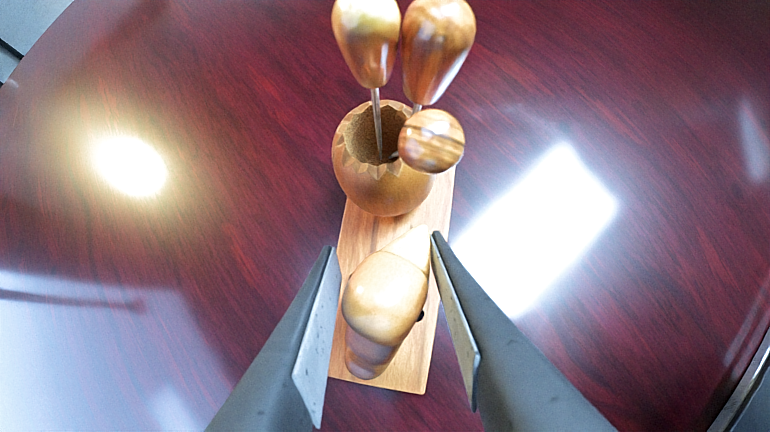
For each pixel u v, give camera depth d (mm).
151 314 202
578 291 172
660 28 212
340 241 180
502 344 53
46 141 281
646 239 173
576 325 167
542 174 193
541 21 225
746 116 180
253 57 249
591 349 162
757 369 124
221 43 262
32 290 228
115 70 285
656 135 188
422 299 91
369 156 174
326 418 172
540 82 210
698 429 133
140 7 318
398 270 92
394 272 91
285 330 67
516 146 199
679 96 193
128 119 257
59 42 354
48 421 189
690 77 196
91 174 248
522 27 225
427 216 177
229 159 225
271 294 195
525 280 178
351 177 130
